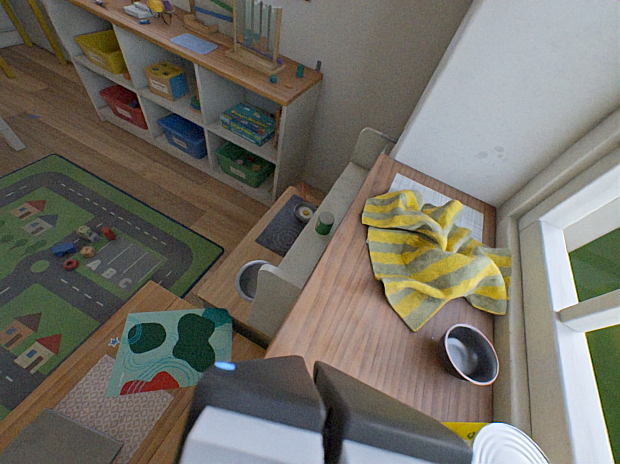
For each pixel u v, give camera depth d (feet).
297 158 5.382
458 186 1.910
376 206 1.573
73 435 1.935
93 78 5.648
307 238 2.286
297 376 0.232
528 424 0.979
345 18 3.849
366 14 3.709
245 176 5.386
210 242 4.943
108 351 2.320
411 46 3.727
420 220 1.353
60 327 3.696
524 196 1.636
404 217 1.390
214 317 2.658
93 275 4.182
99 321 3.831
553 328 1.084
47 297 3.878
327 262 1.314
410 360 1.114
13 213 4.506
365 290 1.265
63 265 4.179
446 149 1.771
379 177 1.802
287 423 0.165
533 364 1.084
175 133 5.323
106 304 3.978
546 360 1.041
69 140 5.703
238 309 2.681
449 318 1.271
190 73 5.679
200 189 5.657
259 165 5.956
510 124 1.520
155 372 2.296
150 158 5.879
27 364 3.399
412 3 3.422
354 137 5.074
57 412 2.022
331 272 1.285
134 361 2.312
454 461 0.168
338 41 4.088
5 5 6.635
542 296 1.210
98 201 4.967
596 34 1.166
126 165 5.623
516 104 1.447
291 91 3.876
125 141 6.023
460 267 1.213
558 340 1.047
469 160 1.753
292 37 4.348
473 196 1.911
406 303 1.252
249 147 4.685
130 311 2.538
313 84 4.260
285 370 0.243
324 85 4.649
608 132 1.256
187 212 5.245
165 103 4.922
